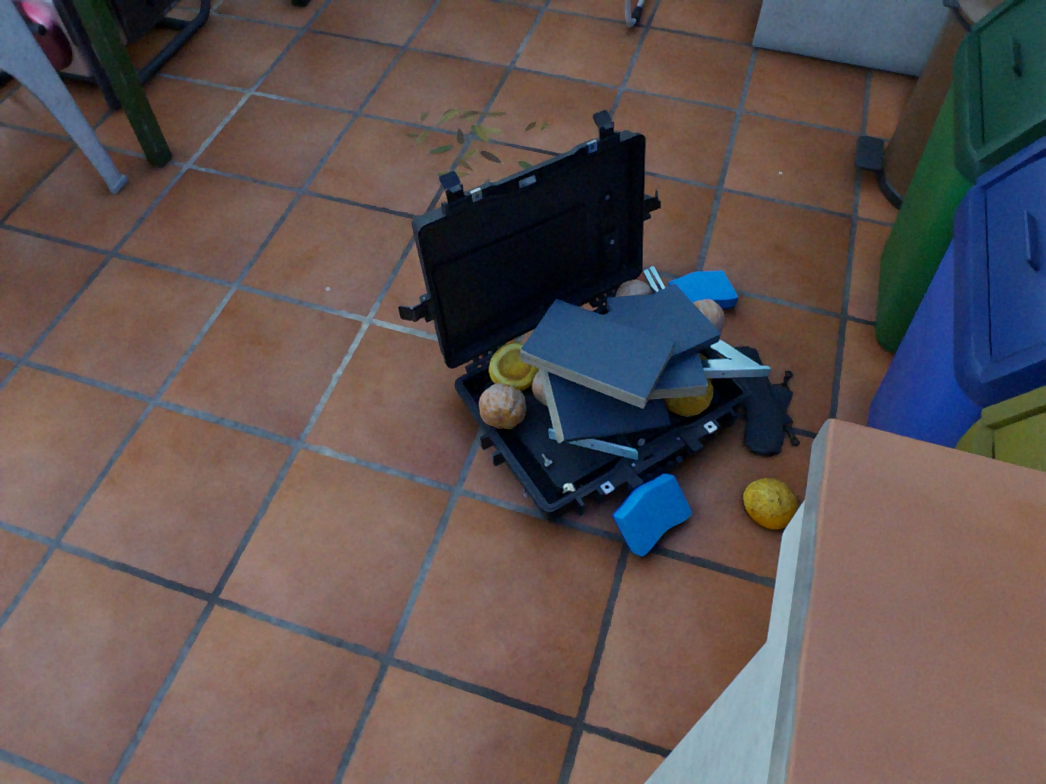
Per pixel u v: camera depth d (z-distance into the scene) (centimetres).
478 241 107.6
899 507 16.0
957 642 14.4
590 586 104.1
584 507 105.5
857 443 16.9
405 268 136.9
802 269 136.6
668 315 110.8
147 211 145.6
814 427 118.1
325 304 132.2
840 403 120.6
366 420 119.0
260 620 101.5
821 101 164.0
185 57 173.8
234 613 102.1
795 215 144.3
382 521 109.5
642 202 117.5
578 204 113.3
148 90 166.9
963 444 71.7
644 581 104.5
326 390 122.4
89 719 94.5
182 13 184.2
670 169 151.6
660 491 105.3
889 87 167.0
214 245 140.2
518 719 94.6
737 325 129.5
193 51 175.1
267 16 183.1
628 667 98.1
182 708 95.3
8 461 115.0
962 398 80.0
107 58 133.5
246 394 121.8
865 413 119.6
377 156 154.0
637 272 126.7
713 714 33.5
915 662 14.2
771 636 18.8
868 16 162.0
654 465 109.2
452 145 155.8
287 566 105.7
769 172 151.1
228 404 120.7
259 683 97.0
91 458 115.3
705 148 155.2
